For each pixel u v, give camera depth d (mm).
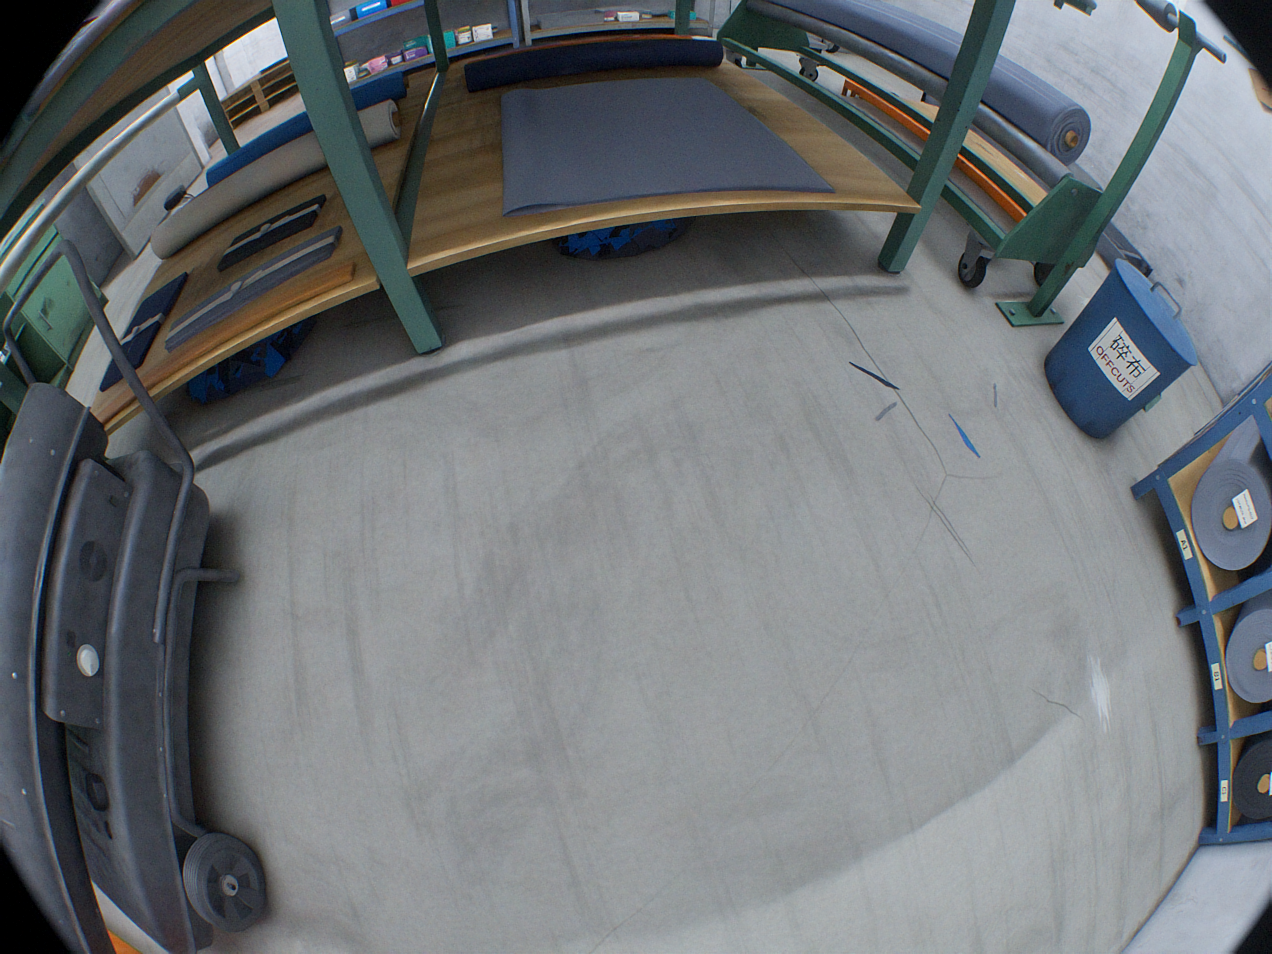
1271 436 277
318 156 752
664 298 847
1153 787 424
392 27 1573
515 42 1796
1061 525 673
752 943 416
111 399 517
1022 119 596
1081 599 612
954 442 736
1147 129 321
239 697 512
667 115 834
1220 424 419
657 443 715
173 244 697
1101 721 512
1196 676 510
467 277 875
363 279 591
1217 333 870
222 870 310
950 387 789
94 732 226
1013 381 813
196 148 1560
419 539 641
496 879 450
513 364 774
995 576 633
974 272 885
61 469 246
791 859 471
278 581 600
